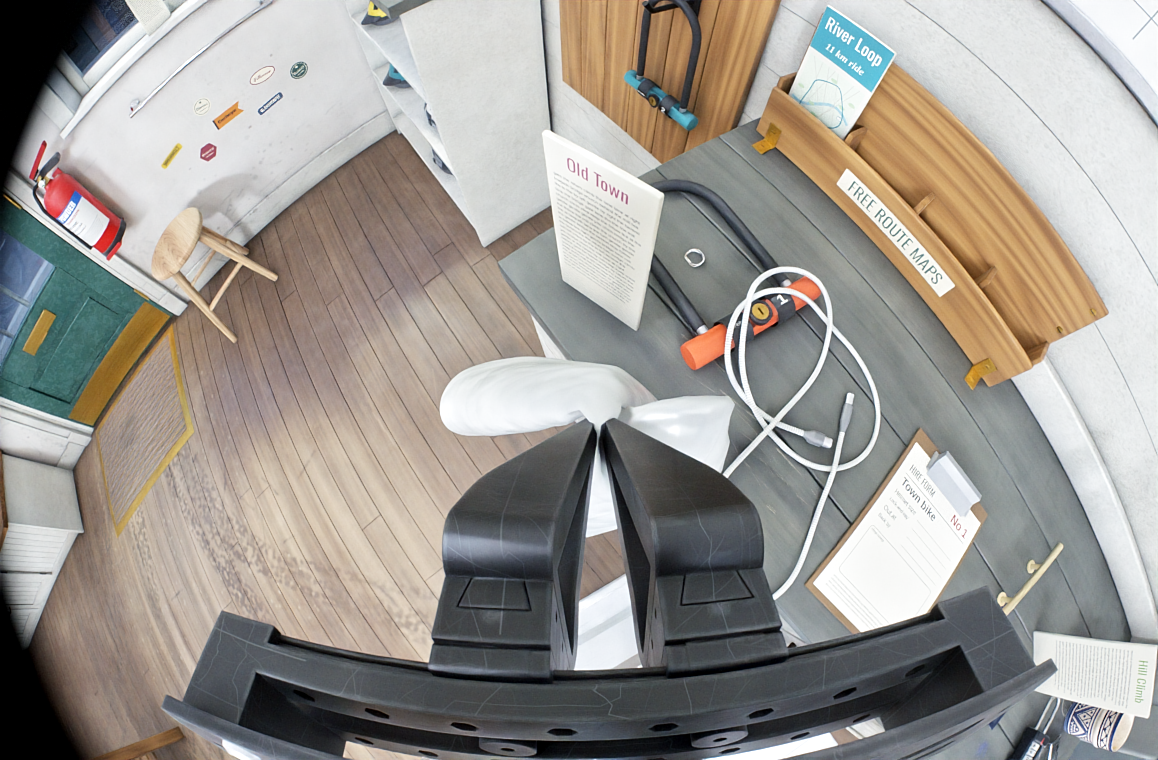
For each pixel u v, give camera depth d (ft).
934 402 1.570
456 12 2.161
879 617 1.313
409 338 4.397
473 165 3.618
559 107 3.588
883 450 1.490
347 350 4.277
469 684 0.170
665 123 2.574
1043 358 1.321
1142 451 1.145
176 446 3.594
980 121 1.146
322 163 4.635
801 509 1.403
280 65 3.025
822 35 1.278
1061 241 1.084
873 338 1.609
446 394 0.770
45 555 1.957
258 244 4.482
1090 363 1.267
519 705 0.165
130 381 3.631
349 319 4.371
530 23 2.649
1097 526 1.475
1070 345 1.327
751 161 1.784
